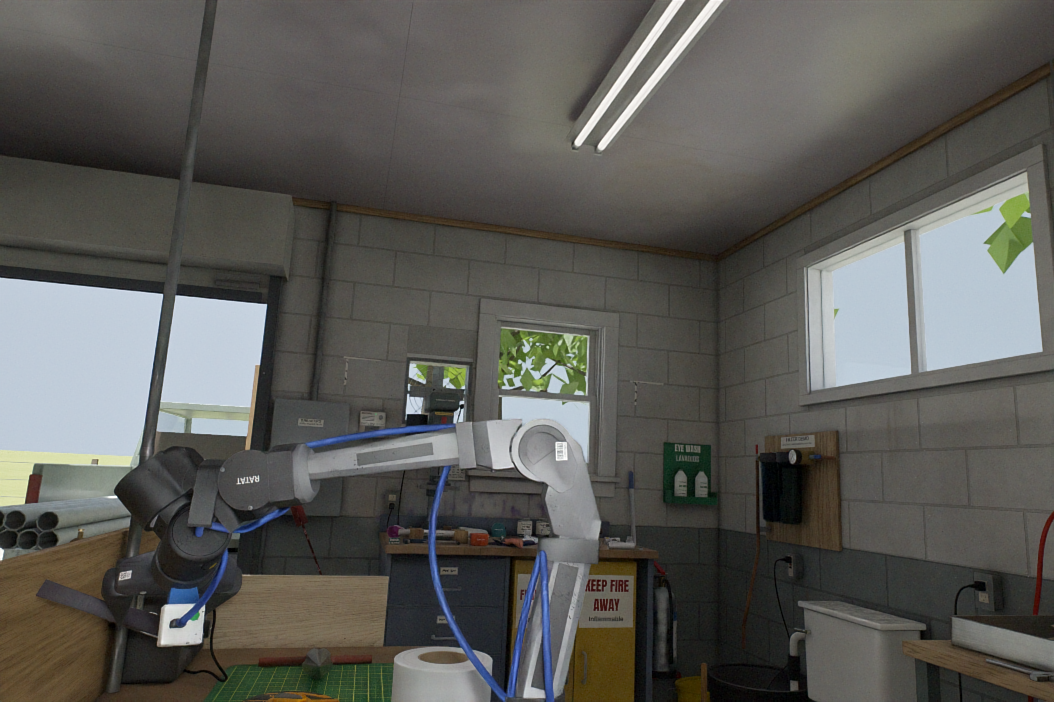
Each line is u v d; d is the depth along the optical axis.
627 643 3.145
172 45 2.400
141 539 1.348
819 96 2.525
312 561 3.439
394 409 3.659
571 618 0.631
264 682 1.279
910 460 2.690
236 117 2.876
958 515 2.458
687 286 4.222
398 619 2.924
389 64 2.452
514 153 3.078
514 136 2.925
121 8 2.216
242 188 3.353
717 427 4.119
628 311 4.094
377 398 3.647
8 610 0.823
